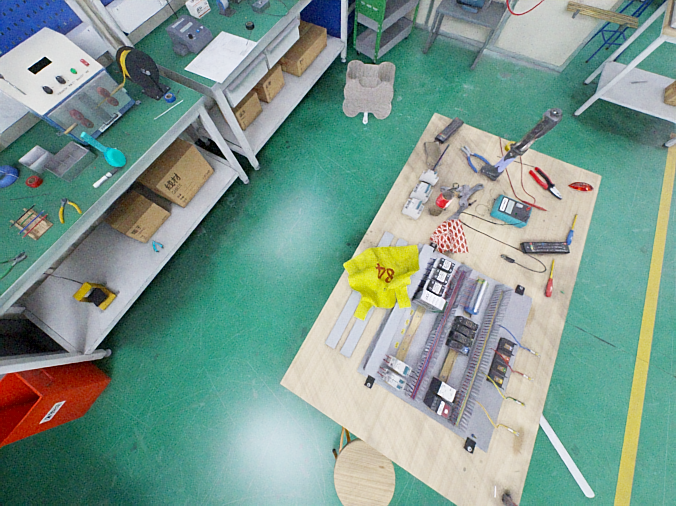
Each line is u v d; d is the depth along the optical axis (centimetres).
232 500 136.9
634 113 224.7
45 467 144.0
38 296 159.0
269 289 176.9
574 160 208.7
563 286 92.3
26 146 121.6
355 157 215.0
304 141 222.3
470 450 74.9
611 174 203.2
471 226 101.5
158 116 126.2
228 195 204.7
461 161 112.6
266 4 153.5
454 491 72.6
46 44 101.2
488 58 254.0
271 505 135.8
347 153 216.6
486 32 247.7
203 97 131.1
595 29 209.5
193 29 139.5
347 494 101.7
